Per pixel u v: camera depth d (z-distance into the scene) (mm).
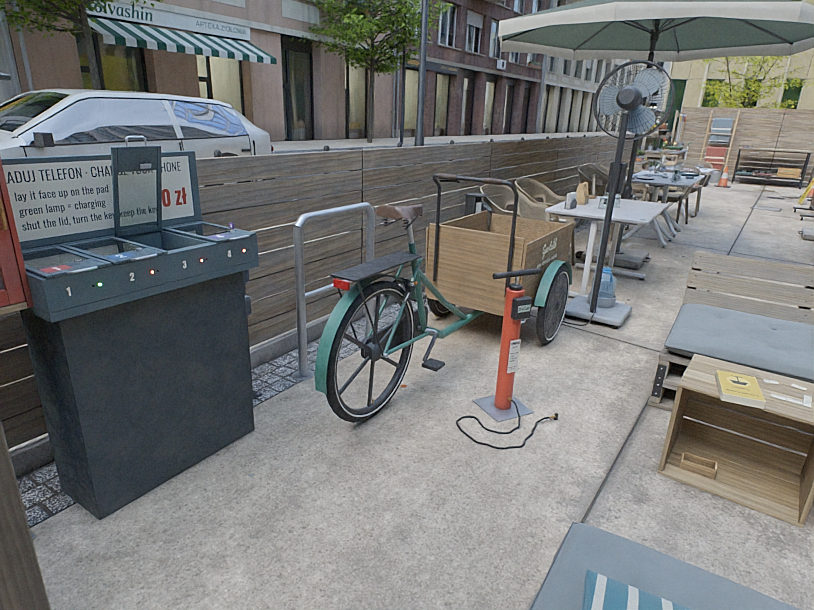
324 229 3215
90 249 1888
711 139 13608
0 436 586
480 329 3616
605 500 2031
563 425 2518
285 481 2071
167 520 1856
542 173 6230
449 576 1672
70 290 1545
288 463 2177
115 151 1818
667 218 6853
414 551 1762
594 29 5622
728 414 2301
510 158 5339
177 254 1813
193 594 1579
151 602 1549
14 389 1966
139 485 1946
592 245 4092
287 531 1827
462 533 1846
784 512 1986
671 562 1259
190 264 1864
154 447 1964
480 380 2918
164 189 2082
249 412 2340
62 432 1812
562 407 2675
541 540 1828
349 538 1806
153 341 1864
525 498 2026
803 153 12887
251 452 2238
